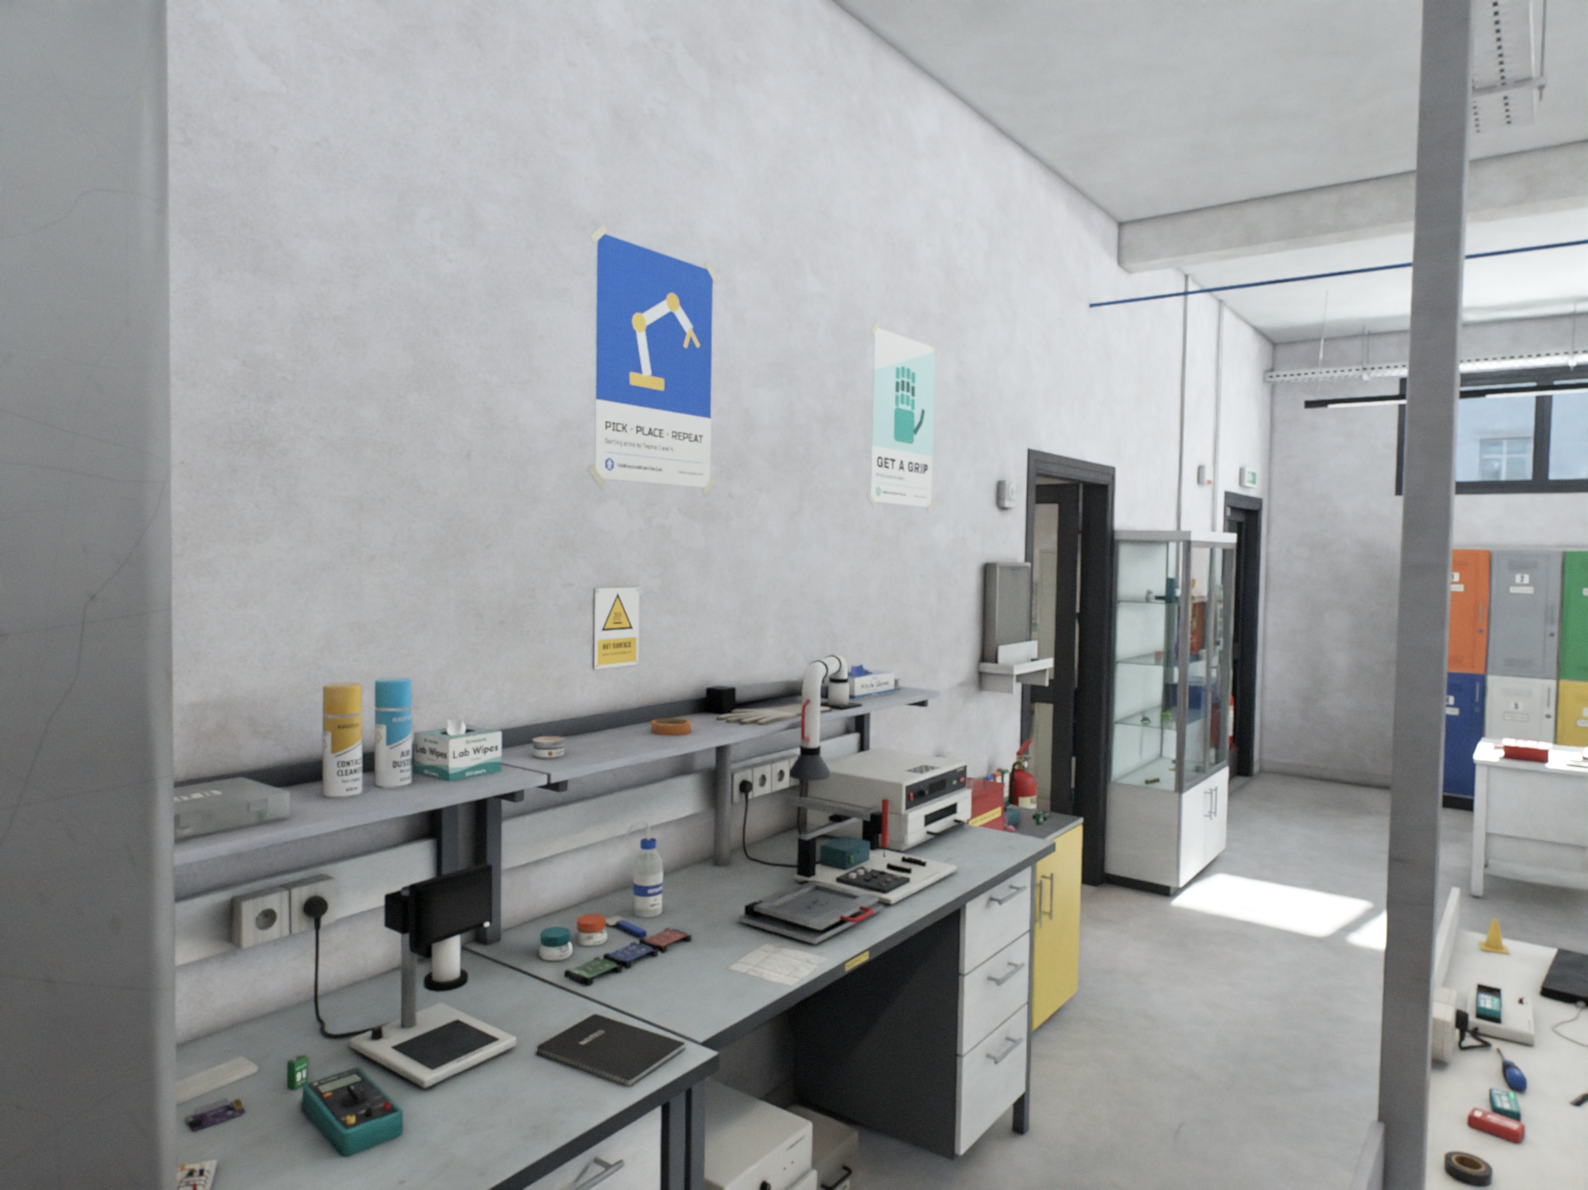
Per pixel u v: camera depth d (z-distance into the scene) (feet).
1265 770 27.479
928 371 12.393
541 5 7.570
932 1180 9.431
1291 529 26.989
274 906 5.948
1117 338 17.623
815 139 10.374
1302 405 26.765
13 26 0.311
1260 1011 13.041
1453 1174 5.274
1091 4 10.509
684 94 8.822
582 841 8.027
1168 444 20.153
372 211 6.561
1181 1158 9.840
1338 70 11.845
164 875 0.356
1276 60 11.631
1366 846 20.566
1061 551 17.923
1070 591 17.821
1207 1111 10.678
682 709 8.986
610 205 8.188
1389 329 25.237
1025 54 11.589
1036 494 18.235
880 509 11.637
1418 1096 4.810
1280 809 23.451
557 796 7.974
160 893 0.355
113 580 0.338
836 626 11.007
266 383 6.064
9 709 0.317
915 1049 9.223
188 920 5.701
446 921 5.555
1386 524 25.686
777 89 9.849
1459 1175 5.248
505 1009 6.290
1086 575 17.818
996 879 9.058
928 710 12.717
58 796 0.328
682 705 8.984
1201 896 17.391
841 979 9.691
